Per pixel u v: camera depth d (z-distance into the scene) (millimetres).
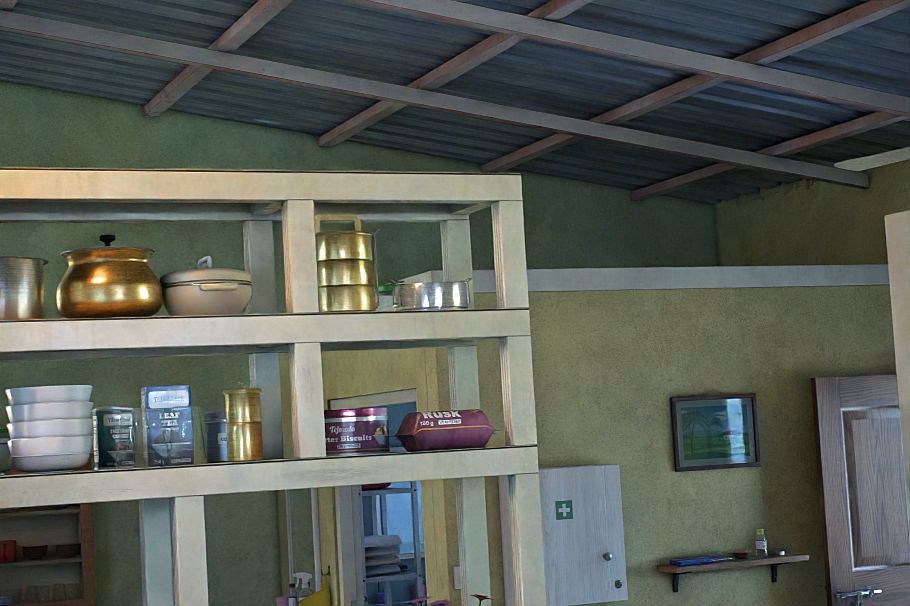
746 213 9265
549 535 6378
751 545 6917
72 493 2884
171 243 8308
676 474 6812
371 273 3221
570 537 6411
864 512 6987
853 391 7020
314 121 8380
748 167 8044
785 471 7016
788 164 8092
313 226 3102
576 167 8930
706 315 6940
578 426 6660
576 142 8377
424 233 8843
